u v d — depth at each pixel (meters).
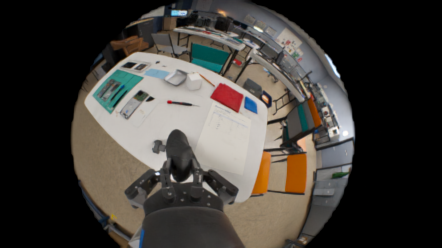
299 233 1.097
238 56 2.237
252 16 1.496
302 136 0.581
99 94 0.218
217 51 0.561
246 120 0.429
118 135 0.241
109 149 0.696
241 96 0.455
